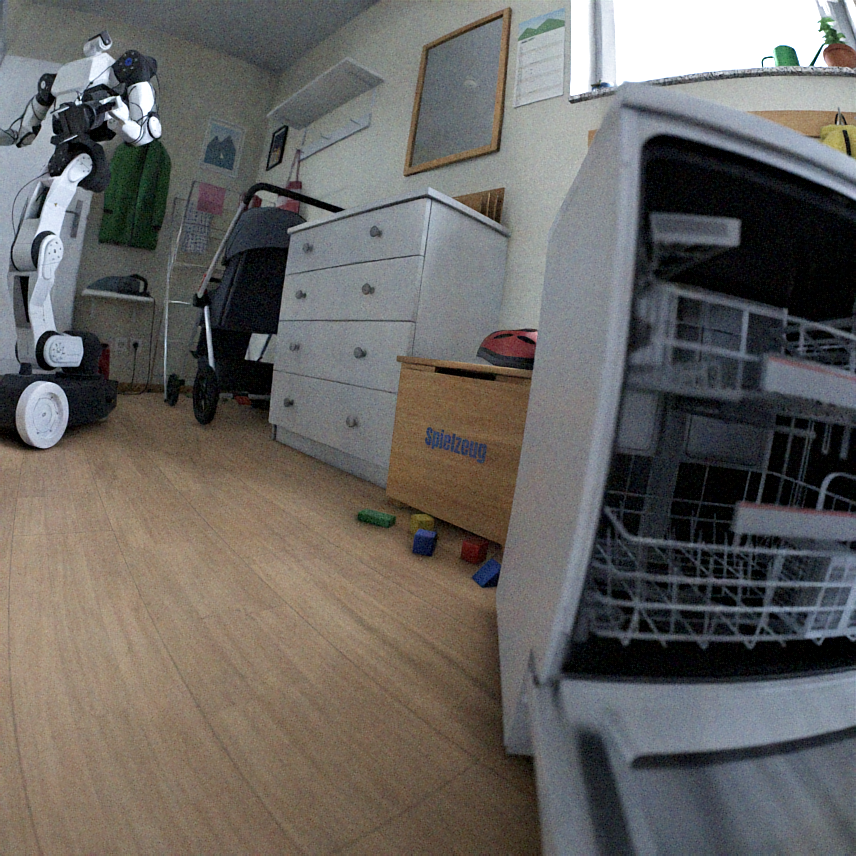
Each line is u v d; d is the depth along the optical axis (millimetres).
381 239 1319
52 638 409
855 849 103
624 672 315
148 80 1229
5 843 146
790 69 756
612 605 463
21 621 414
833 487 432
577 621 326
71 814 207
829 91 704
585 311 362
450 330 1331
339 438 1444
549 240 635
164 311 2756
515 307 1458
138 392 2688
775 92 819
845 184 248
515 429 916
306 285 1620
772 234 359
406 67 1870
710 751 232
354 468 1438
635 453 595
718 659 364
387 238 1299
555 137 1332
